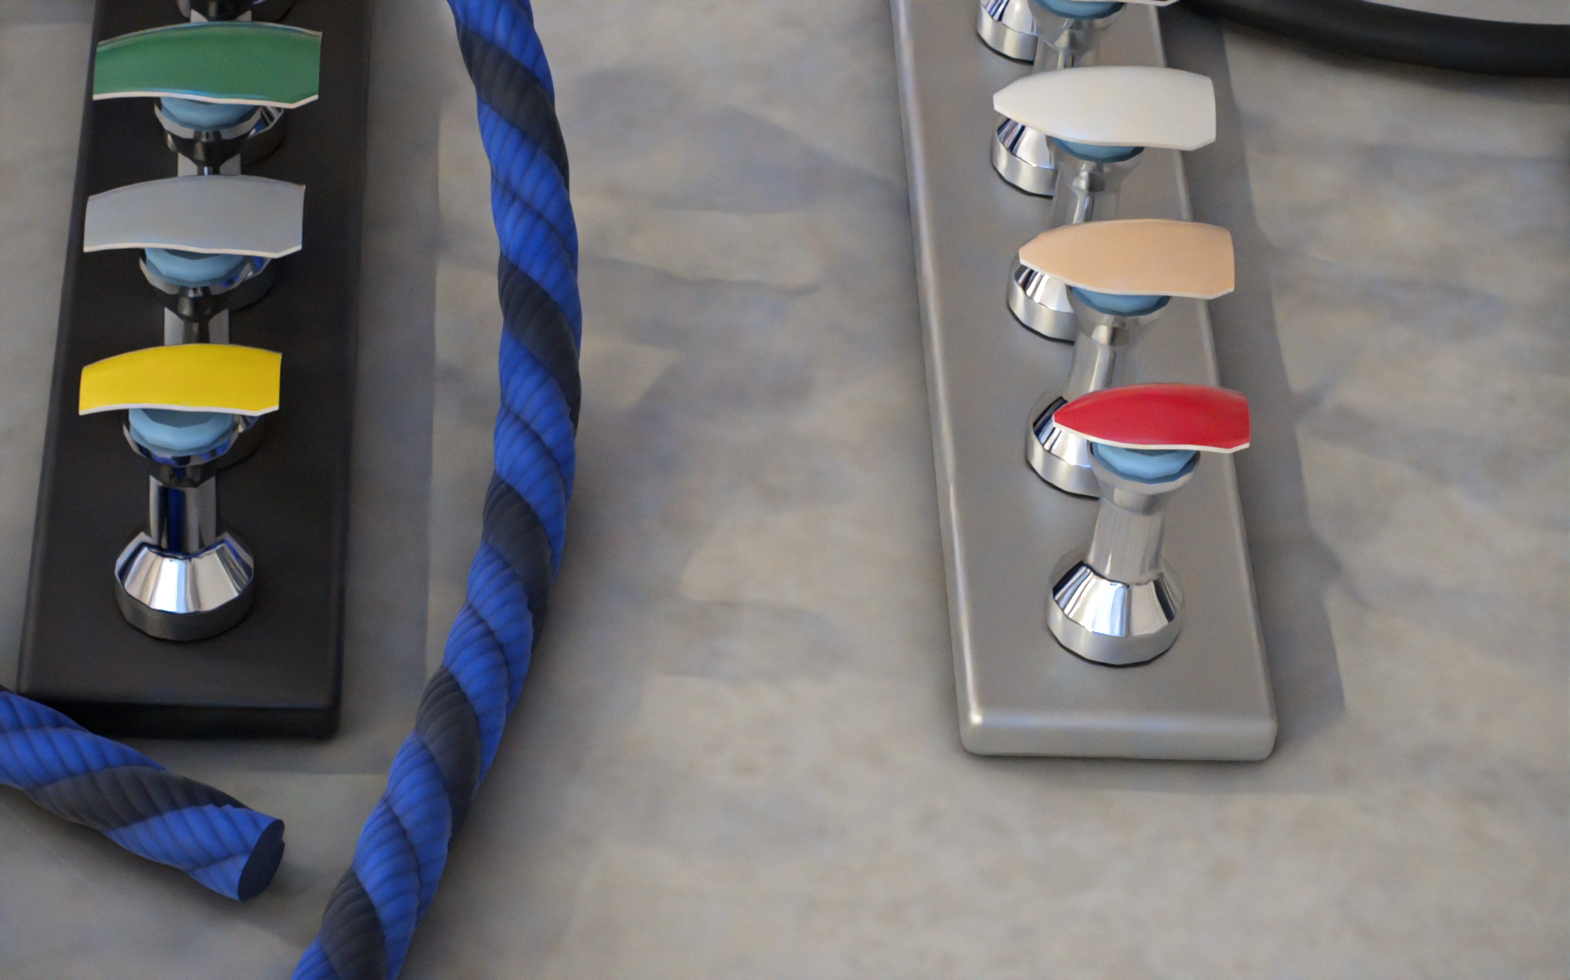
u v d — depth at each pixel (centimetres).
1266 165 54.5
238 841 43.8
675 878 45.2
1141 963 44.9
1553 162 55.0
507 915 44.6
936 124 53.4
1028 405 49.8
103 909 44.2
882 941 44.8
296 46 47.9
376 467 49.2
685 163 53.5
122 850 44.8
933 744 46.9
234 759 45.8
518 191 49.7
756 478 49.6
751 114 54.3
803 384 50.8
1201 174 54.2
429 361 50.5
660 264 52.1
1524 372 52.0
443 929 44.4
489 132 50.0
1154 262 46.9
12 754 44.5
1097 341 47.7
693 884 45.1
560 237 49.6
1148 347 50.7
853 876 45.4
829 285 52.1
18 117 53.1
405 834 44.0
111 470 47.8
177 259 46.2
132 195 46.1
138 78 47.7
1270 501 50.1
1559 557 49.8
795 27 55.7
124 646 45.9
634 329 51.3
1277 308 52.5
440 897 44.7
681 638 47.7
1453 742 47.5
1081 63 51.6
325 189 51.5
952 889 45.4
